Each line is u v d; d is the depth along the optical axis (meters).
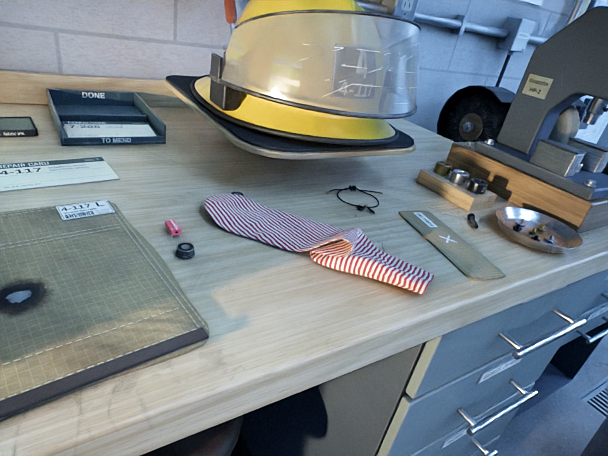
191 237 0.431
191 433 0.284
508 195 0.687
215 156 0.639
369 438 0.639
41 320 0.294
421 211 0.583
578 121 1.278
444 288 0.428
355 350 0.345
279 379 0.307
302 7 0.503
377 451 0.634
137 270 0.361
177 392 0.269
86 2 0.695
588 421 1.513
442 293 0.419
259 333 0.328
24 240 0.371
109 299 0.324
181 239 0.424
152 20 0.758
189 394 0.269
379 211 0.565
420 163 0.786
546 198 0.636
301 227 0.481
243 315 0.342
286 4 0.510
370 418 0.629
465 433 0.782
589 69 0.601
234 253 0.419
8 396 0.240
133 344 0.290
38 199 0.444
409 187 0.665
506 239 0.557
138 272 0.359
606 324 1.416
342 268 0.417
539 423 1.466
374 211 0.563
